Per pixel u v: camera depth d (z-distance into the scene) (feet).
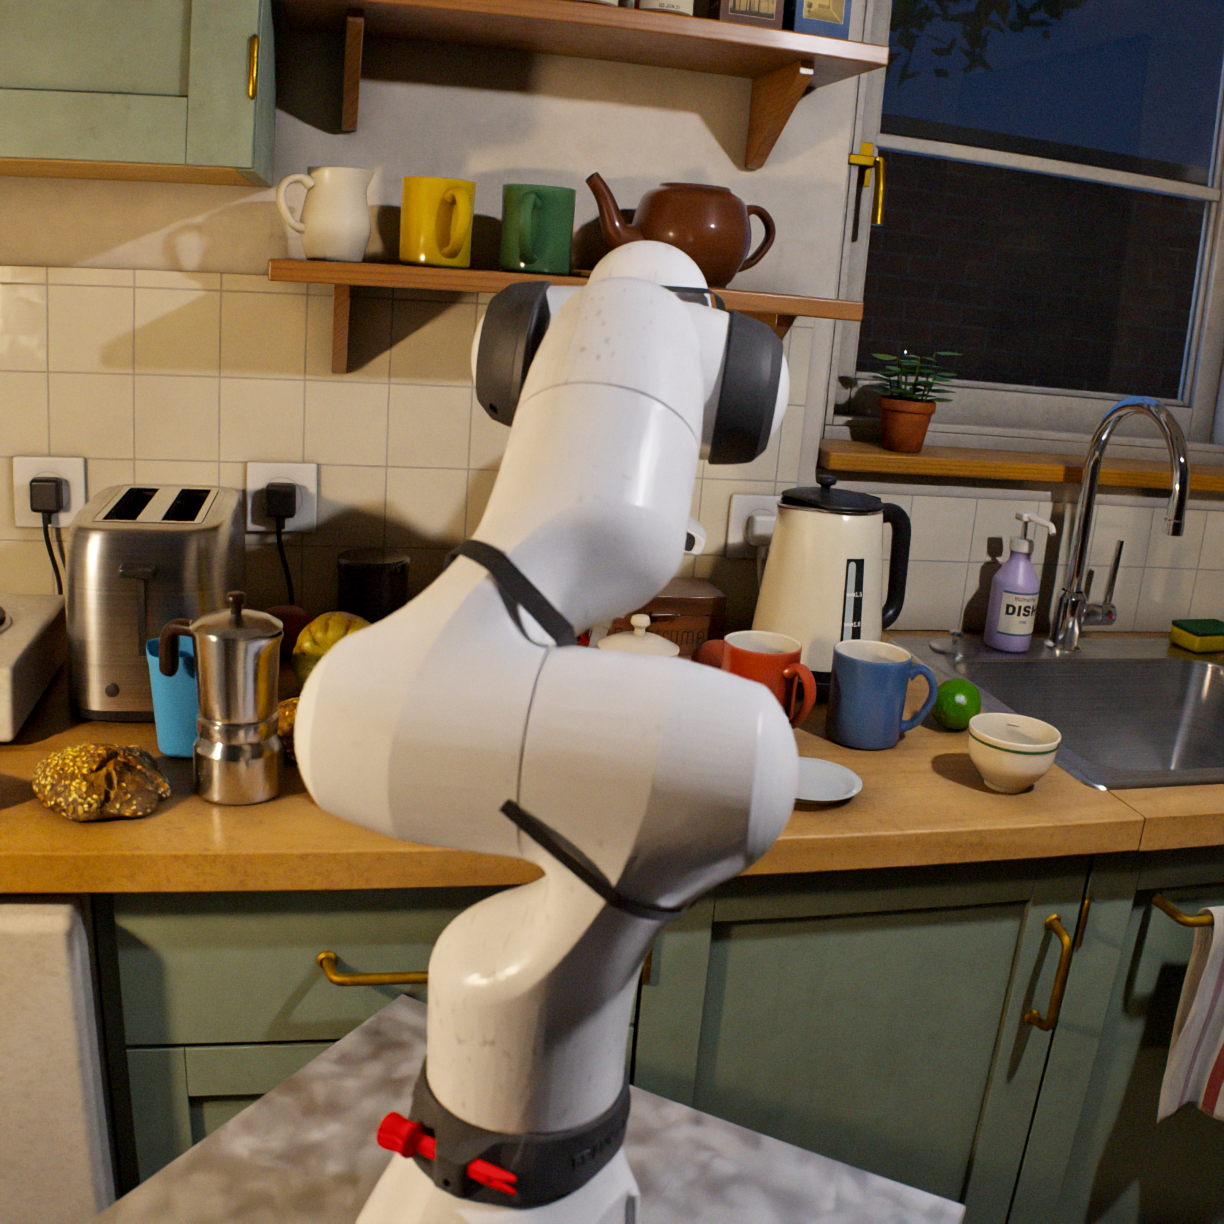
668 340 2.294
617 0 4.199
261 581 4.850
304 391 4.694
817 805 3.621
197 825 3.150
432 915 3.332
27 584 4.630
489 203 4.694
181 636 3.617
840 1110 3.895
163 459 4.633
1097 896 3.873
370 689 1.919
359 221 4.146
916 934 3.767
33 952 2.942
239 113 3.479
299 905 3.234
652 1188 2.550
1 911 2.947
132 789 3.150
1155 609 5.893
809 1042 3.785
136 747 3.389
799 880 3.579
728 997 3.665
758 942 3.635
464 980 2.000
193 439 4.641
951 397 5.873
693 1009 3.616
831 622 4.502
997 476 5.414
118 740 3.635
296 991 3.300
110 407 4.534
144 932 3.151
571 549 2.064
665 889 1.909
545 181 4.721
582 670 1.931
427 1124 2.082
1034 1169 4.159
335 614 4.053
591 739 1.857
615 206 4.384
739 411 2.624
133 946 3.154
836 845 3.439
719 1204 2.516
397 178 4.588
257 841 3.099
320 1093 2.757
